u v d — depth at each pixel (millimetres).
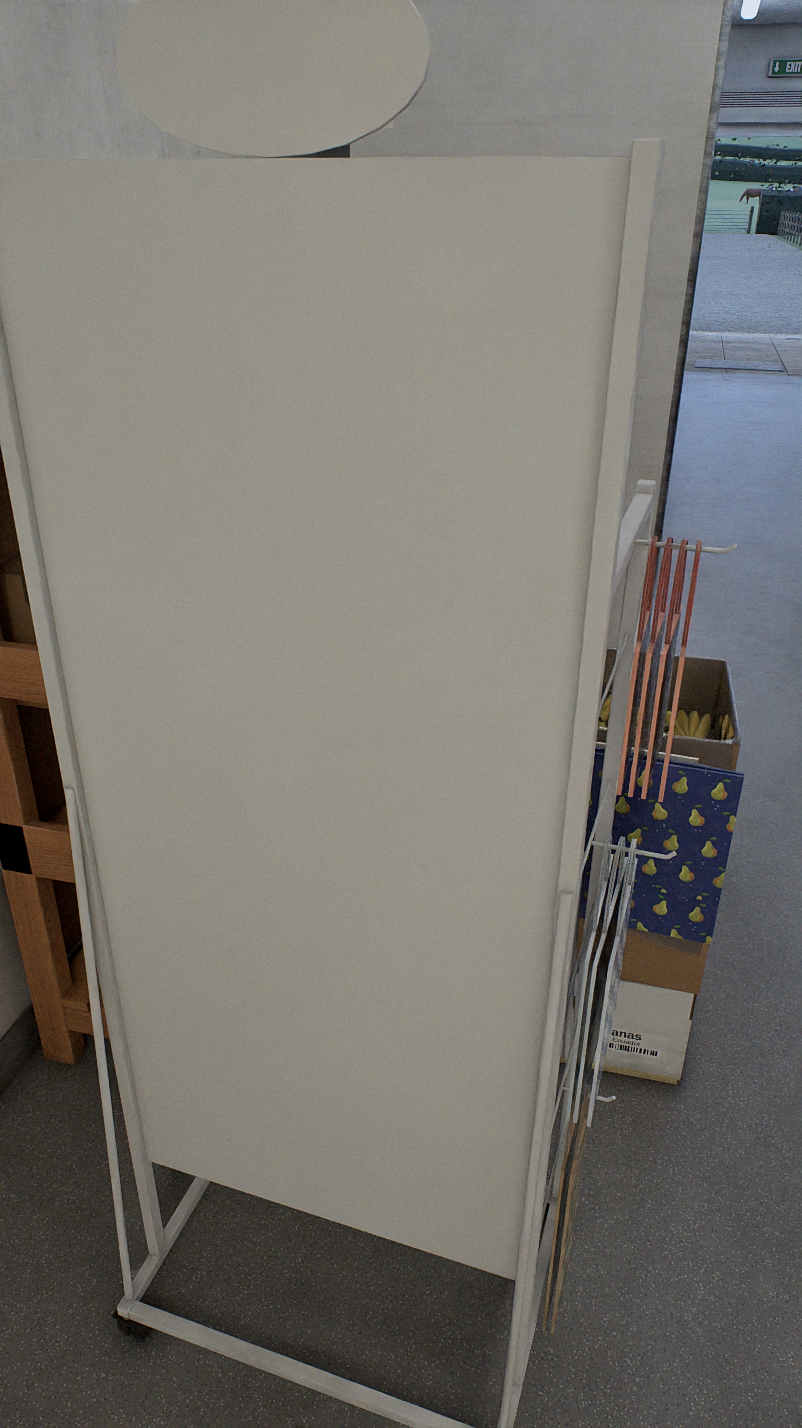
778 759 3110
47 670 1068
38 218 850
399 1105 1212
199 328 847
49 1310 1554
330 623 936
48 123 1697
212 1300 1570
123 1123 1869
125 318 865
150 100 776
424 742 961
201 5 734
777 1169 1790
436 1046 1144
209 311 837
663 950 1819
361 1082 1216
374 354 807
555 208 716
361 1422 1415
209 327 843
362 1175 1298
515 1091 1135
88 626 1034
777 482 6198
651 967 1844
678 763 1265
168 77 764
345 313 800
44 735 1839
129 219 824
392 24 699
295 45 725
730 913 2434
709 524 5378
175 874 1159
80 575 1008
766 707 3431
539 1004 1064
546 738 915
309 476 875
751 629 4057
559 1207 1342
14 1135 1843
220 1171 1401
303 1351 1501
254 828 1085
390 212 754
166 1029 1296
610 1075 1980
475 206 733
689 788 1264
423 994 1114
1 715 1615
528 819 962
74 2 1723
